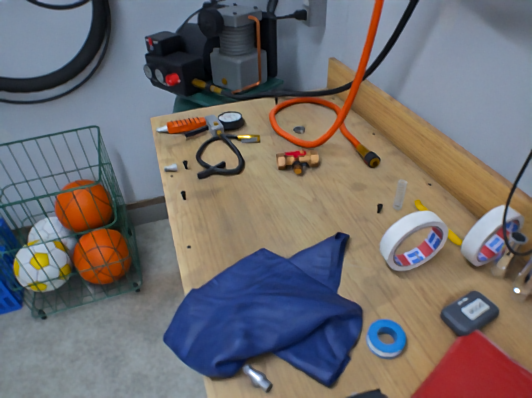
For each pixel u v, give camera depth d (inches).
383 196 27.15
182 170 30.26
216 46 48.92
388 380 16.78
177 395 49.92
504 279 21.01
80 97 58.01
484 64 23.24
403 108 30.42
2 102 54.41
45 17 49.80
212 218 25.70
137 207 74.06
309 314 18.18
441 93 27.55
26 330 57.81
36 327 58.24
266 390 16.28
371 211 25.90
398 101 31.50
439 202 26.48
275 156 31.54
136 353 54.79
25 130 58.09
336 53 41.31
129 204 72.98
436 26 26.33
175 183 28.91
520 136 22.00
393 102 31.33
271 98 40.53
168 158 31.70
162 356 54.40
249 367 16.94
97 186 61.50
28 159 61.10
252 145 33.00
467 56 24.37
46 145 60.75
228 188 28.27
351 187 28.05
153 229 75.70
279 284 20.44
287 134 33.25
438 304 19.88
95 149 64.19
